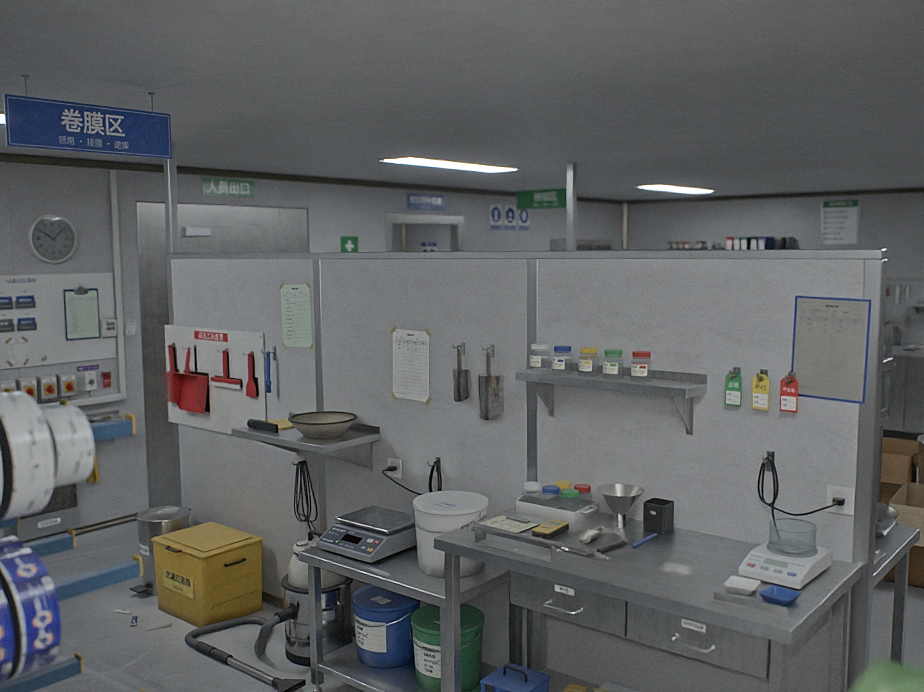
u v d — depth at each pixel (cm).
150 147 333.9
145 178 600.1
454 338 365.3
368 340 397.2
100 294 579.0
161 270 614.2
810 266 272.3
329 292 410.7
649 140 492.4
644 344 310.5
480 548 288.0
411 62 284.4
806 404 276.6
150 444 615.5
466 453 366.4
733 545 288.6
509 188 867.9
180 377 487.1
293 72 298.5
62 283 559.0
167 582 444.1
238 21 231.5
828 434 273.0
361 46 261.5
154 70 292.5
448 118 405.7
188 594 432.8
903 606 319.4
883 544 302.9
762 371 284.3
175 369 494.0
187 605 435.1
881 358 265.1
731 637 237.3
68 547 229.5
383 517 369.1
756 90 338.0
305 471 432.4
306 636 389.0
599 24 237.8
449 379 368.8
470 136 470.4
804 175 732.4
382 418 395.7
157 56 271.7
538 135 468.2
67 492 560.7
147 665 391.9
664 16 229.8
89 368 577.5
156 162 589.7
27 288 542.3
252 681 377.0
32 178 541.8
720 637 239.3
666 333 304.9
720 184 830.7
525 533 302.9
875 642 408.8
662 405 308.1
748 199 995.5
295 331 428.0
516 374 327.7
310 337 421.5
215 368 470.1
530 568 274.4
